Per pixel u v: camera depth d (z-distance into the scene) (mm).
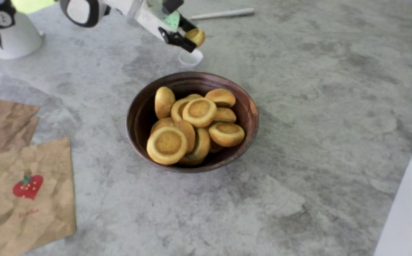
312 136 658
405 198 510
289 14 1028
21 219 529
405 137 657
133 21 994
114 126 677
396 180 584
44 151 627
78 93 752
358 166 605
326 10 1044
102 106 721
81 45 895
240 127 550
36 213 536
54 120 689
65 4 629
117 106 721
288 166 604
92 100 735
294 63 841
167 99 559
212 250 492
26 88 762
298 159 616
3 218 530
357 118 696
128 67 826
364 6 1058
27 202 550
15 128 668
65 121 687
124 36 932
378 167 604
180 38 686
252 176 587
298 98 742
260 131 668
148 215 532
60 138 651
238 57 862
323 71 815
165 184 574
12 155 619
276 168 600
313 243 501
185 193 561
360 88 767
